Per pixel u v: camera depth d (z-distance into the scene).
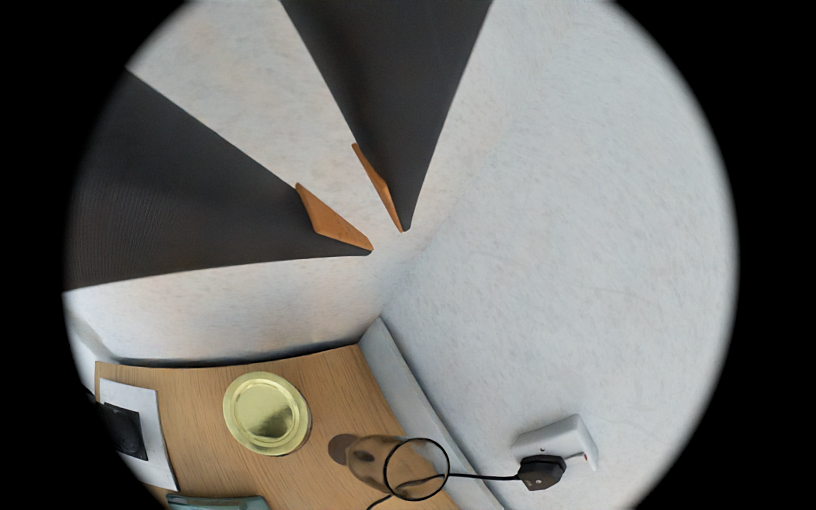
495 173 0.180
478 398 0.193
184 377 0.131
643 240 0.069
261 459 0.122
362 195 0.154
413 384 0.244
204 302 0.131
